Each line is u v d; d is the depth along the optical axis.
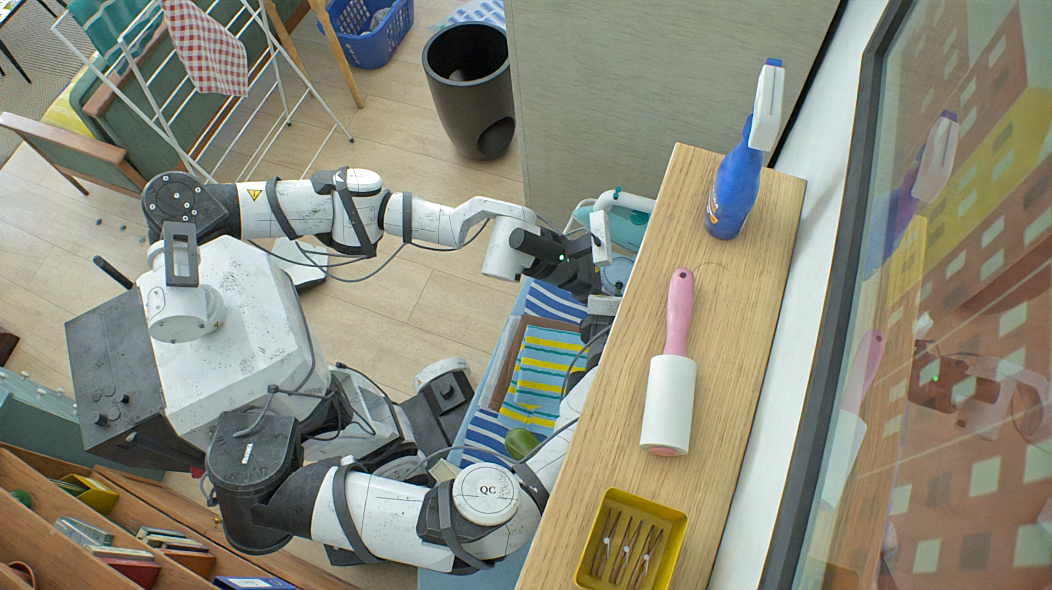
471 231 2.416
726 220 0.725
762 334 0.712
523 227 0.965
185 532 1.568
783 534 0.381
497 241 0.964
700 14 0.961
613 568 0.604
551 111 1.330
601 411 0.688
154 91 2.036
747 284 0.740
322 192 0.941
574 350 1.210
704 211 0.788
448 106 2.185
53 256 2.544
